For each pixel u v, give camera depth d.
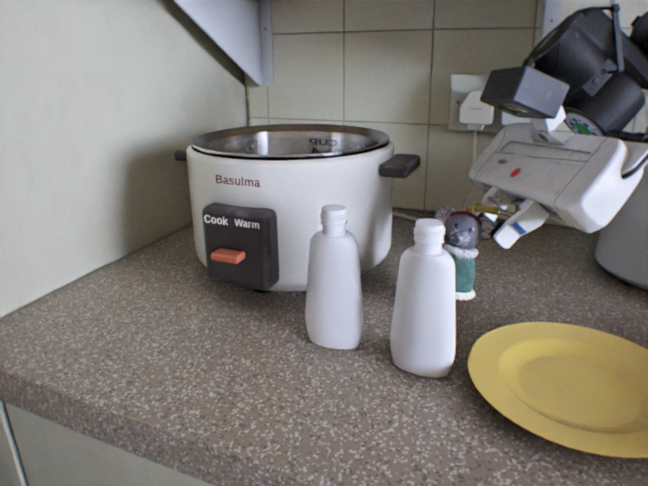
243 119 0.960
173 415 0.388
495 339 0.455
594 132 0.461
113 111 0.659
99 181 0.651
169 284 0.614
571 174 0.409
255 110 0.953
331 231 0.439
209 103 0.854
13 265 0.549
